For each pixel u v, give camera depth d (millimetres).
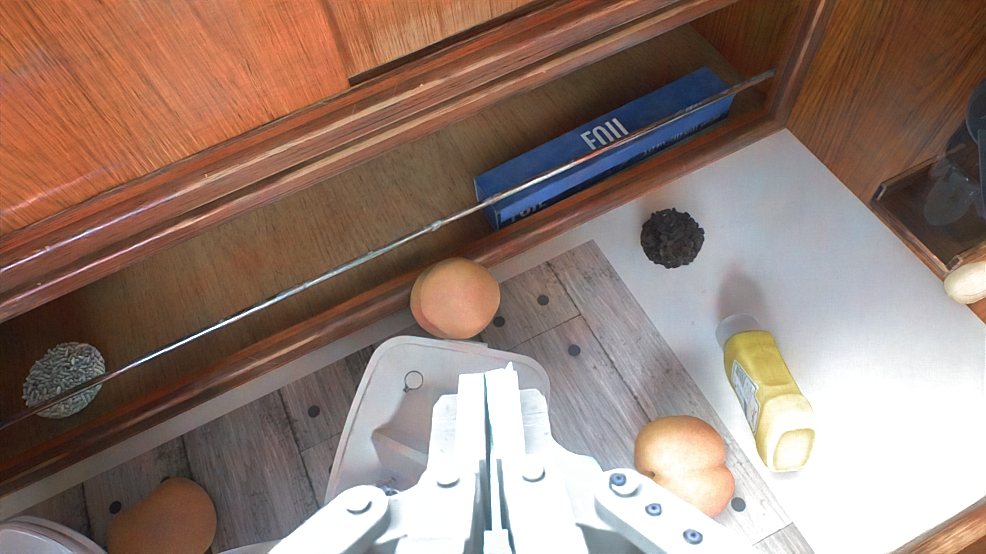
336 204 794
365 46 473
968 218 551
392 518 137
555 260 735
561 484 135
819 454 601
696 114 738
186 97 429
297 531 130
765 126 741
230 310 734
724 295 692
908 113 624
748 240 722
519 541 116
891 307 664
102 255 465
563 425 641
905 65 604
